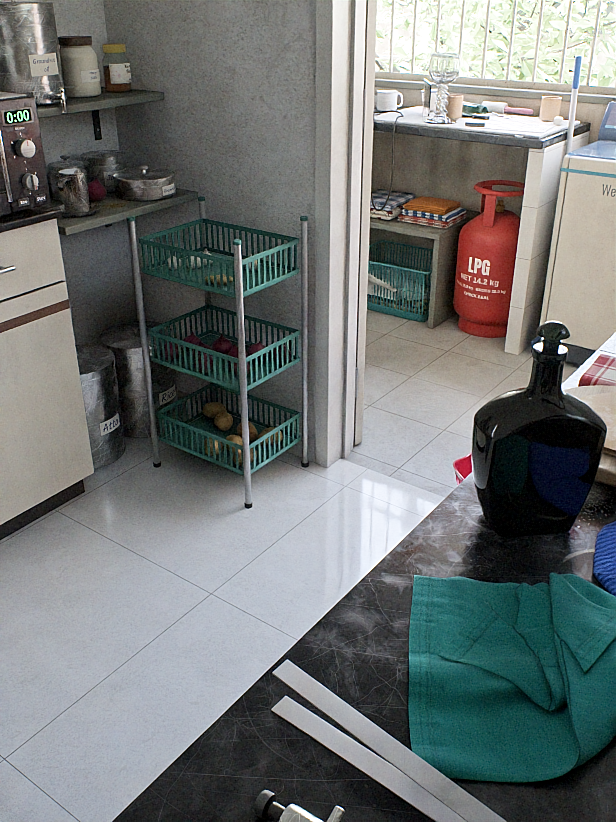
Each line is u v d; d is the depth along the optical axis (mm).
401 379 3090
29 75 2017
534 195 2993
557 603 715
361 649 700
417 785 580
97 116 2453
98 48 2396
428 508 2336
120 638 1877
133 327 2629
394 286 3612
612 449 912
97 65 2209
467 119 3222
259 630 1899
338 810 544
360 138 2168
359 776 589
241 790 579
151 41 2313
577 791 577
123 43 2379
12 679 1767
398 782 583
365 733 583
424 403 2915
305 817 538
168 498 2384
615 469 890
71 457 2251
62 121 2366
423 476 2486
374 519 2289
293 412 2466
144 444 2661
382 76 3733
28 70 2011
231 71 2185
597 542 825
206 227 2389
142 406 2637
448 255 3455
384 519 2289
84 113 2420
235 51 2152
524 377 3104
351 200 2195
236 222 2382
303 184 2185
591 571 792
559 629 687
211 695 1727
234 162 2300
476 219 3330
